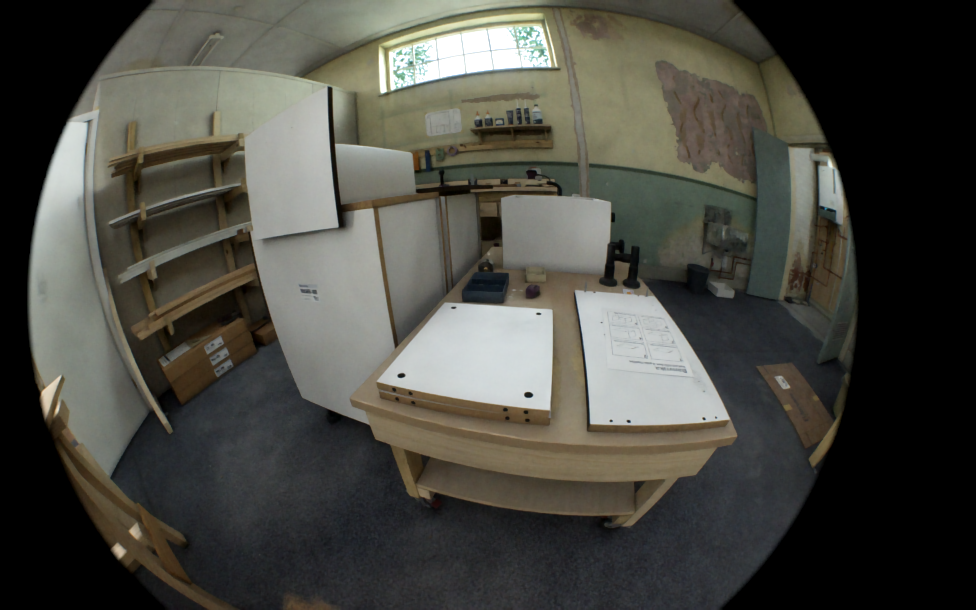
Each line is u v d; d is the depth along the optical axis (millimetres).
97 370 506
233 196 1498
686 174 1821
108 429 462
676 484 546
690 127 1565
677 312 1680
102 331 605
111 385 604
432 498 681
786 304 1272
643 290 825
